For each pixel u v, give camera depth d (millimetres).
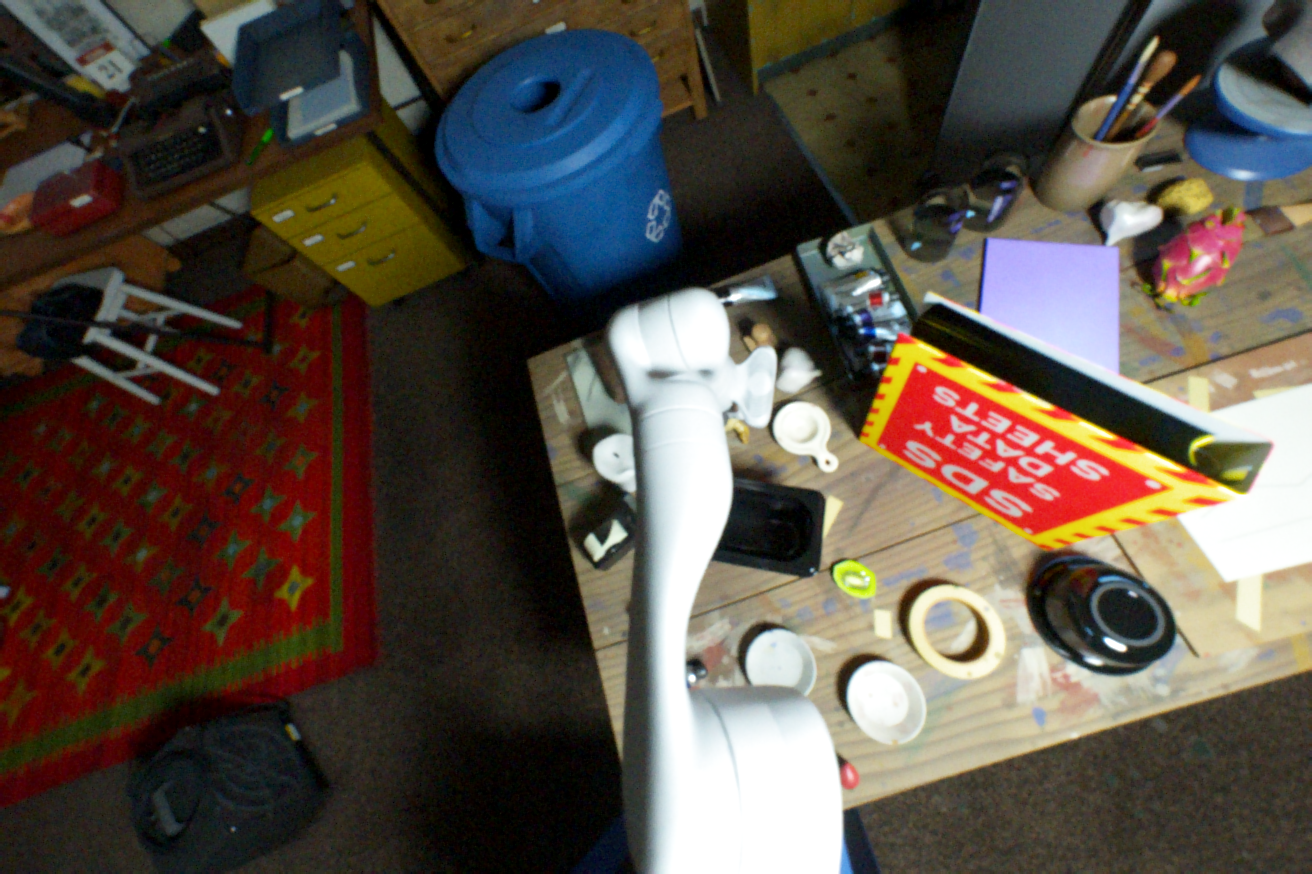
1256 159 761
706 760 249
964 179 1532
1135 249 766
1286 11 664
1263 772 1054
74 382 2385
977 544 661
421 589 1608
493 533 1628
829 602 673
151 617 1786
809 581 688
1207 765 1074
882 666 616
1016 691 594
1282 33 671
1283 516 597
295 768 1412
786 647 660
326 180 1535
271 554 1778
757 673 650
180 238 2493
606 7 1682
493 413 1804
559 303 1760
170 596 1803
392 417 1897
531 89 1493
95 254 2190
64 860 1526
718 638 686
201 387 2101
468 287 2067
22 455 2263
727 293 859
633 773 266
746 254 1829
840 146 1926
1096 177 741
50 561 1988
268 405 2057
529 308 1953
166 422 2149
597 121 1165
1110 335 716
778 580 697
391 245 1800
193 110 1405
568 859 1250
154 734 1614
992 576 644
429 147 2477
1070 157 743
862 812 1162
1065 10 1031
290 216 1595
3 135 1814
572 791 1303
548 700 1400
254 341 2225
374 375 1997
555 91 1517
